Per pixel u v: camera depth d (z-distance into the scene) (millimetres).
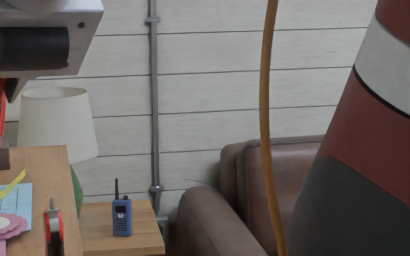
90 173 2704
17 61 651
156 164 2724
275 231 431
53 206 892
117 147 2704
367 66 394
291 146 2530
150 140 2724
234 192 2609
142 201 2681
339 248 416
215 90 2735
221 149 2789
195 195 2591
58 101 2317
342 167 409
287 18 2734
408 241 394
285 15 2730
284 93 2791
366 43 400
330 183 418
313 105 2825
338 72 2818
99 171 2709
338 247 416
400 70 372
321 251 428
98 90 2649
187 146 2757
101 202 2674
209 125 2757
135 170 2736
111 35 2624
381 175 389
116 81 2655
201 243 2294
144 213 2558
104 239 2332
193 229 2420
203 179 2796
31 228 1171
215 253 2166
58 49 665
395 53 374
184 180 2782
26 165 1516
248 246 2132
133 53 2647
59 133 2324
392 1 379
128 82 2665
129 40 2635
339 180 411
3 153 1474
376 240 401
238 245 2140
